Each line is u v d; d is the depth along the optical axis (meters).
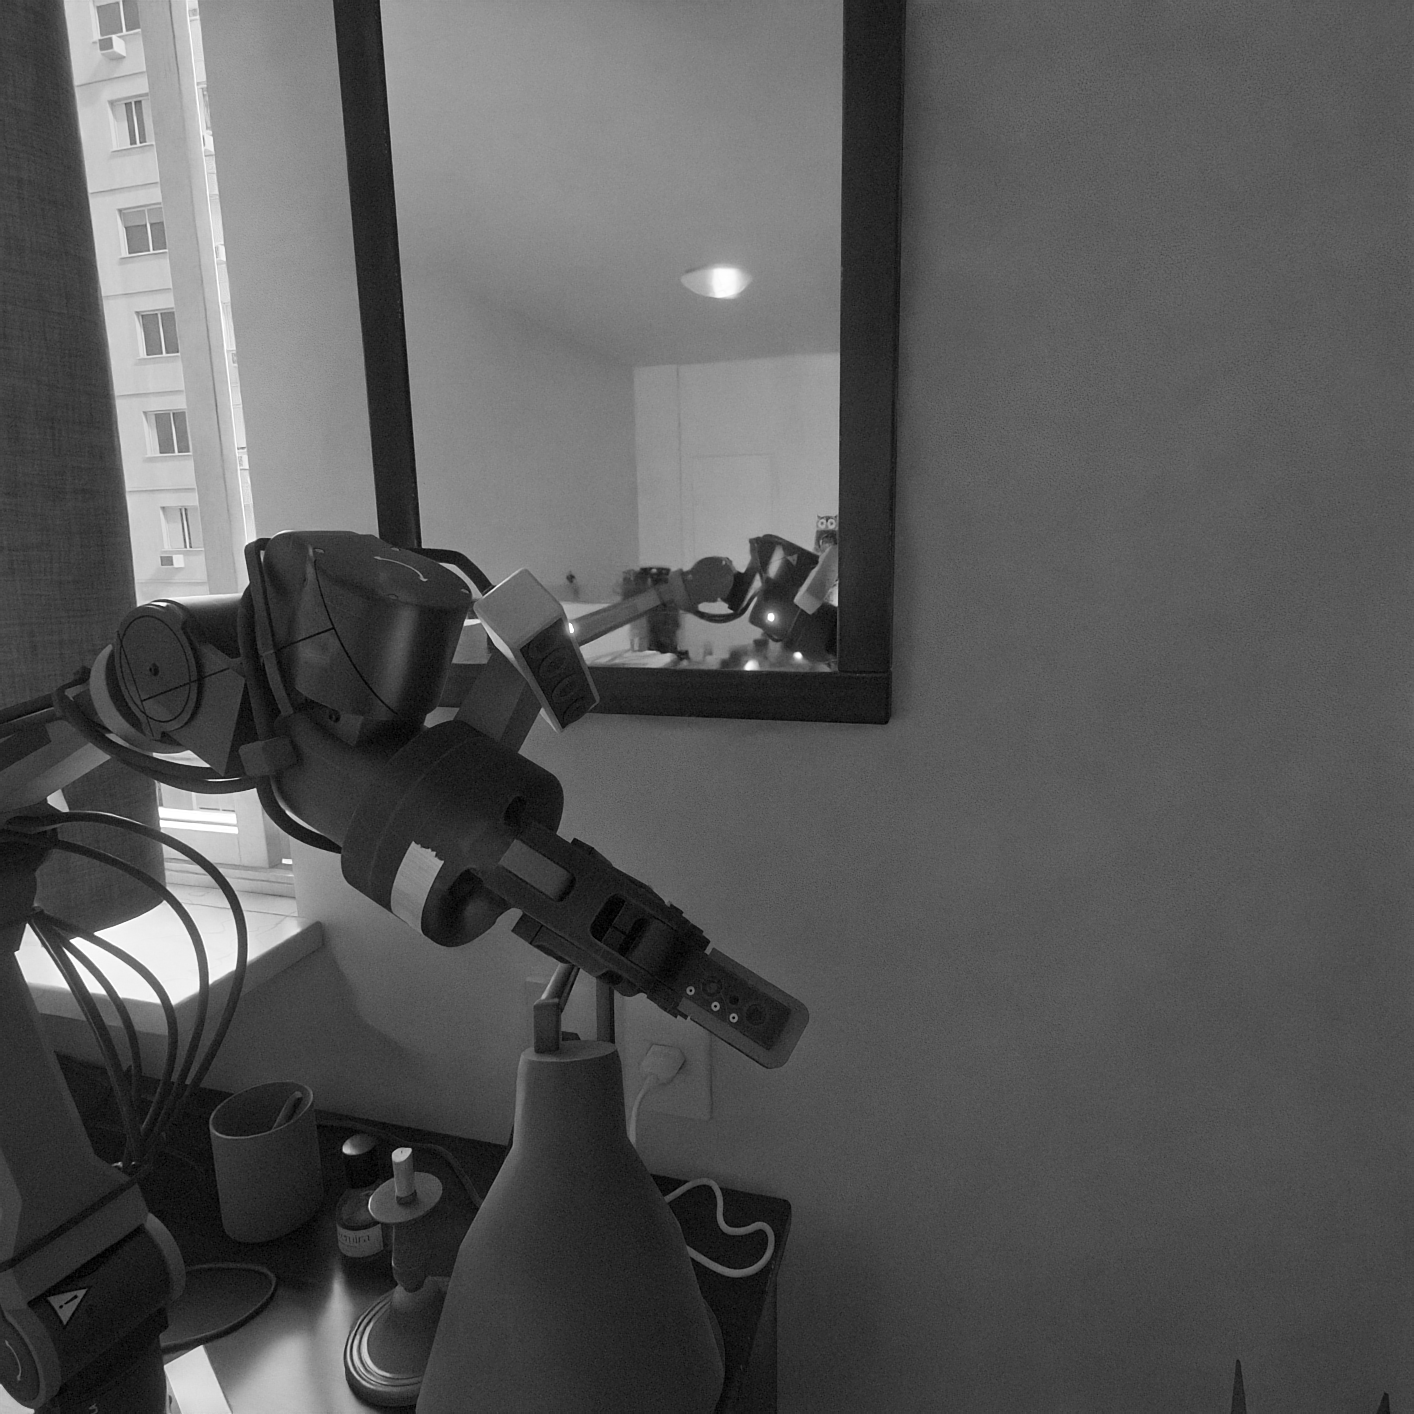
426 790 0.311
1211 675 0.637
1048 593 0.657
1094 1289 0.747
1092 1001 0.703
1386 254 0.564
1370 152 0.557
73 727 0.381
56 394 0.610
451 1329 0.368
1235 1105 0.687
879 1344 0.815
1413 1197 0.663
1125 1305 0.741
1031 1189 0.746
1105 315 0.614
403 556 0.345
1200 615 0.632
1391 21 0.543
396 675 0.317
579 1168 0.383
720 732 0.749
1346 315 0.576
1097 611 0.650
